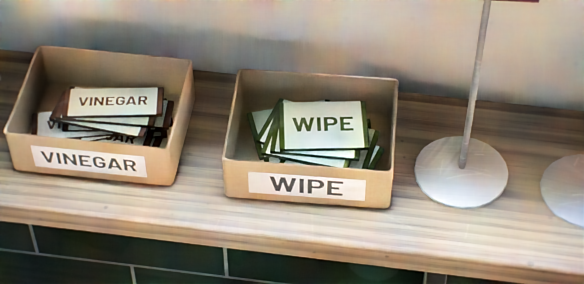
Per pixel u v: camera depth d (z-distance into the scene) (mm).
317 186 951
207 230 956
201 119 1029
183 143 1008
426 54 1033
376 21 1014
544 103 1056
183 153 1004
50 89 1048
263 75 1007
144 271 1285
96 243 1260
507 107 1038
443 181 978
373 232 950
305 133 971
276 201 971
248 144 1006
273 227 954
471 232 950
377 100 1016
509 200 971
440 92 1064
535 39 1003
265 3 1017
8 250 1293
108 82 1044
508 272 938
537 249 940
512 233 950
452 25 1005
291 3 1013
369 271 1226
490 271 941
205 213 963
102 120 986
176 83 1034
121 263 1280
